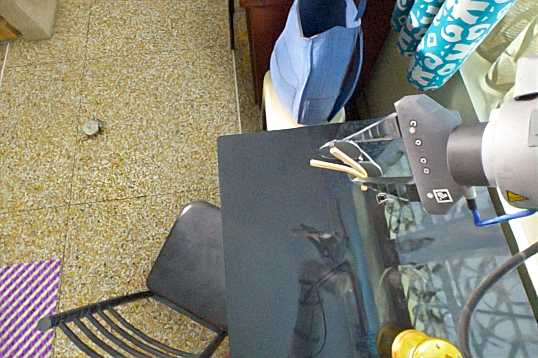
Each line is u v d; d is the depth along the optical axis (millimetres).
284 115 1092
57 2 1969
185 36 1872
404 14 832
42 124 1677
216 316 958
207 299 973
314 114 940
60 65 1809
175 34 1878
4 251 1449
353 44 750
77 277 1406
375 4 1054
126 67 1799
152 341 730
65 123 1677
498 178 244
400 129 339
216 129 1656
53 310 1354
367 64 1362
